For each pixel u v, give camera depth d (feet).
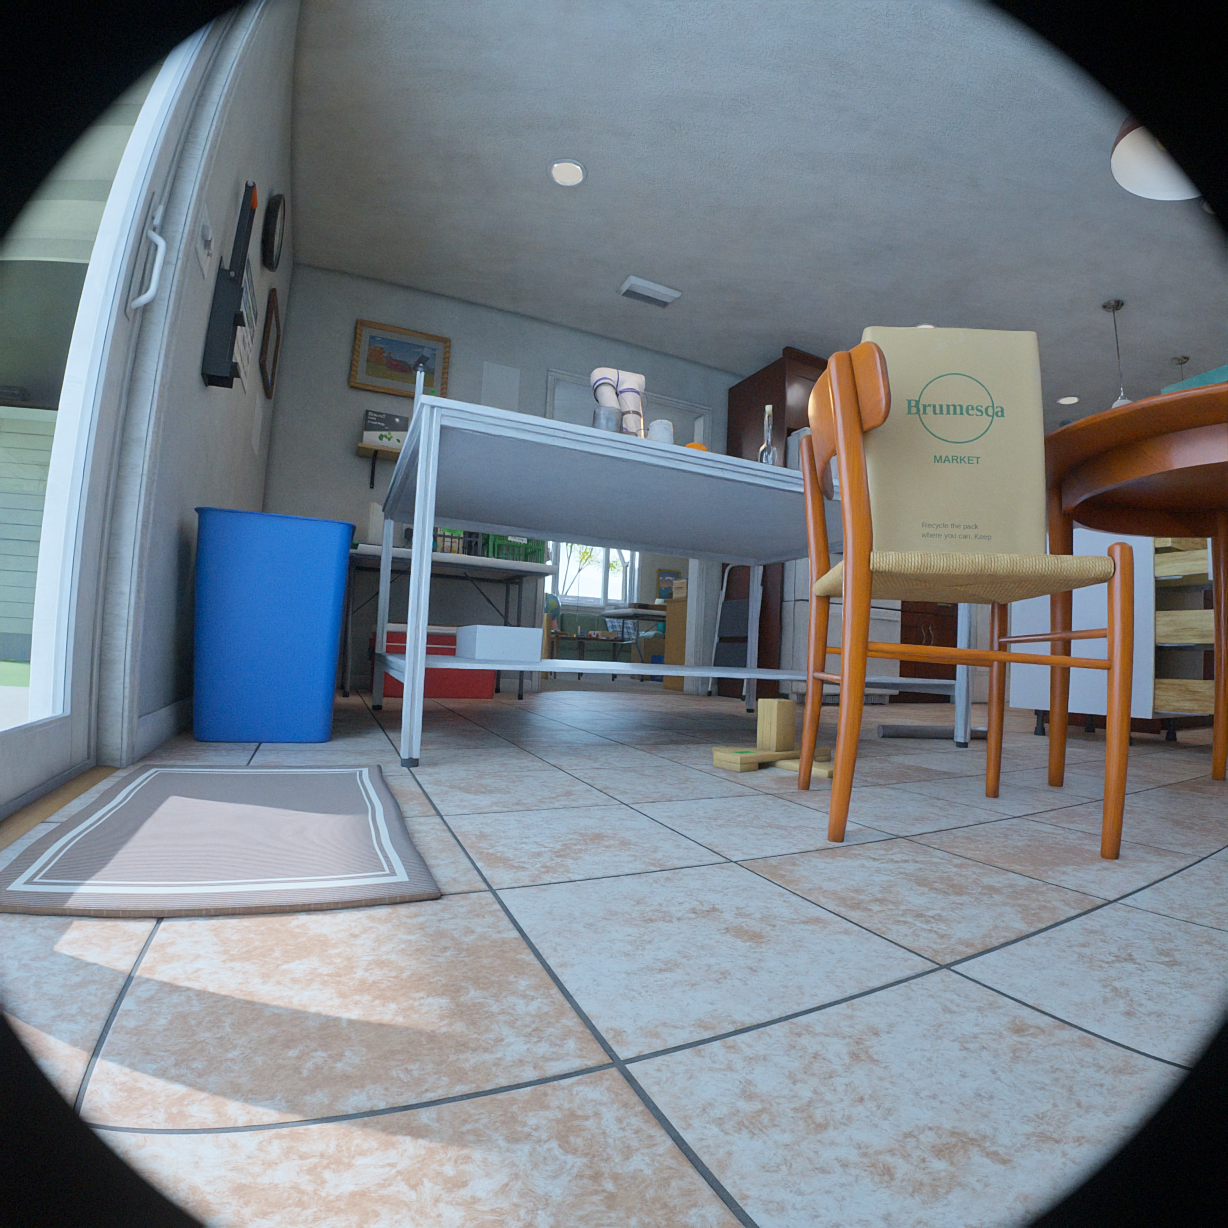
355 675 11.596
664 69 6.937
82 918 1.664
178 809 2.884
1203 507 4.834
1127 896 2.266
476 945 1.818
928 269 10.578
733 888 2.398
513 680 12.895
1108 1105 1.048
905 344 3.527
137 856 2.201
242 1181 0.842
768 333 13.406
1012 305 11.348
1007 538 3.386
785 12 5.968
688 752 5.843
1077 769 5.491
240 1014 1.334
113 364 3.418
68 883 1.832
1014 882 2.479
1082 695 7.892
